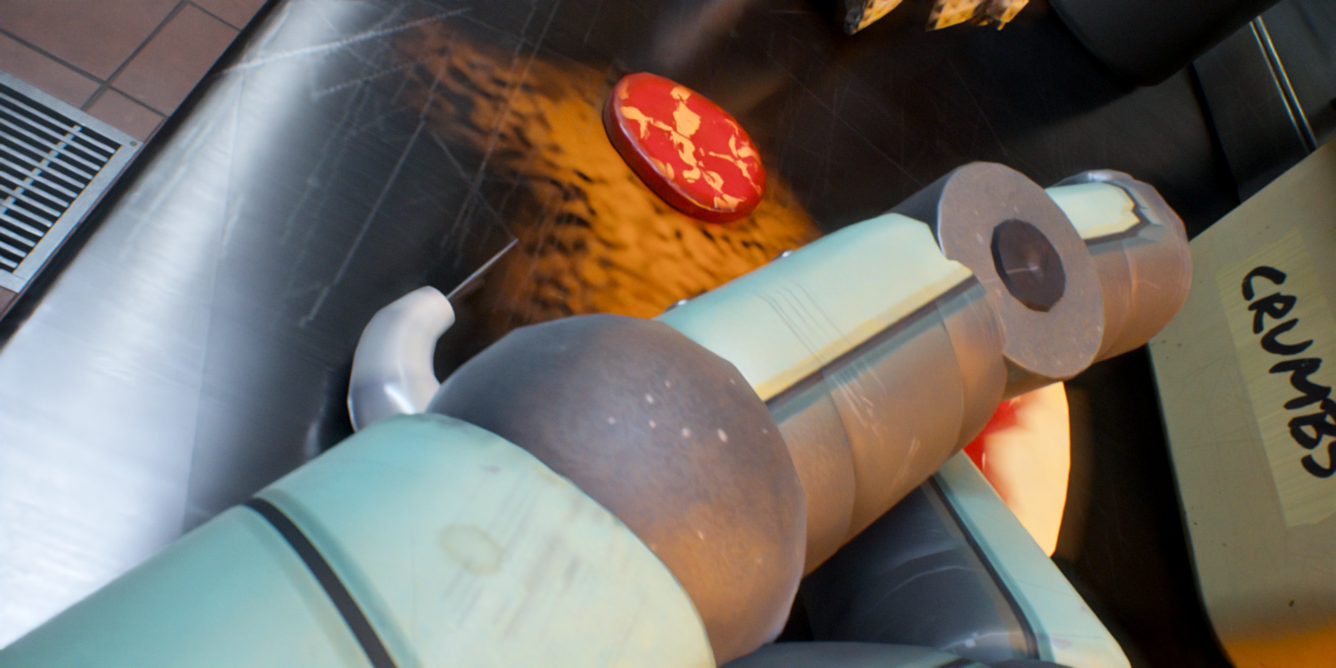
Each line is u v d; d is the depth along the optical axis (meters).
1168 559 0.228
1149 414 0.258
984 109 0.297
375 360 0.124
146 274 0.124
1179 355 0.257
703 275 0.185
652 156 0.185
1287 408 0.220
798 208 0.214
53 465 0.107
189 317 0.124
